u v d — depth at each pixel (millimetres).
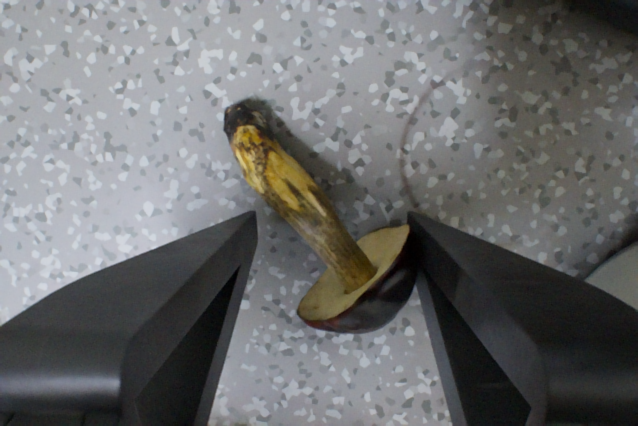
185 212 153
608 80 145
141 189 153
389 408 158
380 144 149
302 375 158
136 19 147
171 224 153
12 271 157
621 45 144
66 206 154
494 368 111
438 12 144
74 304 83
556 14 143
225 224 130
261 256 154
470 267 100
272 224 153
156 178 152
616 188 148
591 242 150
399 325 155
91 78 149
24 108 151
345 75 147
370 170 150
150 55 148
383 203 151
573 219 150
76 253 155
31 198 154
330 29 146
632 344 72
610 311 80
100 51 148
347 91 148
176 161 151
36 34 148
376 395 158
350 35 146
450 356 113
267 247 153
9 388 72
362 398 158
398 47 146
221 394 159
